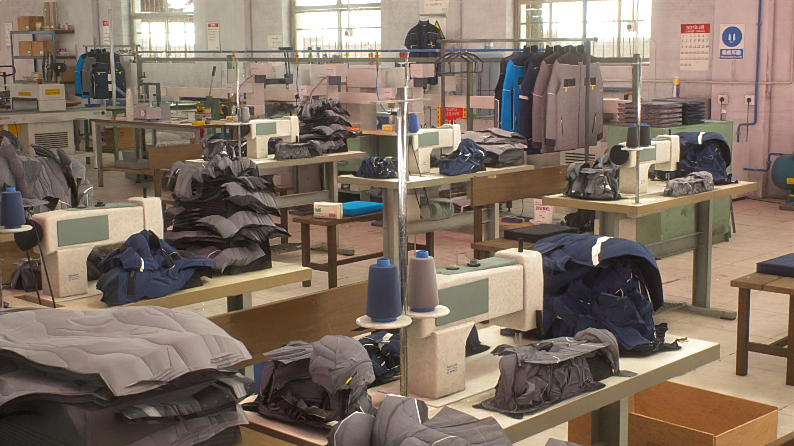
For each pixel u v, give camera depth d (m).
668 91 11.807
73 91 19.622
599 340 2.625
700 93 11.563
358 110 10.870
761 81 10.981
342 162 9.971
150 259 3.547
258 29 16.117
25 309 2.452
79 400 2.054
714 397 3.512
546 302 2.932
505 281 2.658
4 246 4.281
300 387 2.376
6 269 4.297
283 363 2.417
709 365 5.456
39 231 3.507
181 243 4.005
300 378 2.375
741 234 9.121
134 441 2.093
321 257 8.334
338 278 7.577
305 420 2.301
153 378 2.074
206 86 17.084
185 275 3.636
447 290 2.506
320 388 2.329
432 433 1.666
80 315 2.381
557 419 2.457
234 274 3.919
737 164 10.924
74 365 2.085
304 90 10.311
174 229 4.100
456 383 2.546
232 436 2.250
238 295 4.136
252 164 3.990
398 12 14.253
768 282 5.146
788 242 8.739
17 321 2.364
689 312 6.523
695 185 5.897
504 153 7.176
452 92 13.647
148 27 18.178
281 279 3.919
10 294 3.644
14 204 3.207
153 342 2.158
